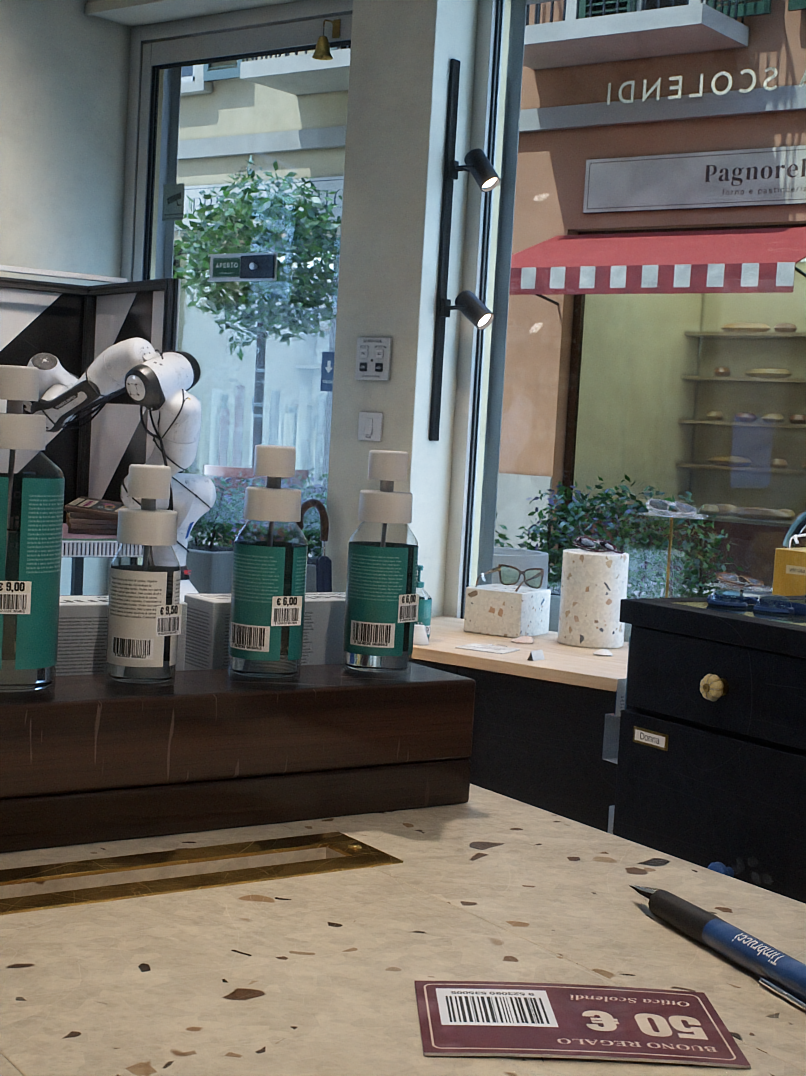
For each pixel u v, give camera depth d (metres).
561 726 3.690
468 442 4.558
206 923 0.515
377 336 4.500
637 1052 0.422
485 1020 0.439
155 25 5.282
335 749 0.658
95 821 0.601
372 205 4.501
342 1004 0.450
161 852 0.592
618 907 0.558
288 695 0.643
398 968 0.482
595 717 3.634
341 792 0.662
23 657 0.587
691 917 0.524
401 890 0.564
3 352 4.979
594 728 3.637
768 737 1.844
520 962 0.494
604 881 0.590
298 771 0.650
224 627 0.701
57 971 0.464
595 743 3.636
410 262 4.424
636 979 0.484
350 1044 0.421
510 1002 0.454
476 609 4.253
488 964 0.490
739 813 1.880
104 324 5.058
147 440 4.800
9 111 4.994
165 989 0.454
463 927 0.526
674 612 1.967
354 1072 0.403
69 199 5.211
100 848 0.596
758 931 0.539
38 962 0.470
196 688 0.632
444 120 4.422
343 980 0.469
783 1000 0.473
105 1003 0.441
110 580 0.627
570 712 3.674
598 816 3.635
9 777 0.580
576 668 3.711
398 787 0.678
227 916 0.523
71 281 5.247
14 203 5.039
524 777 3.755
